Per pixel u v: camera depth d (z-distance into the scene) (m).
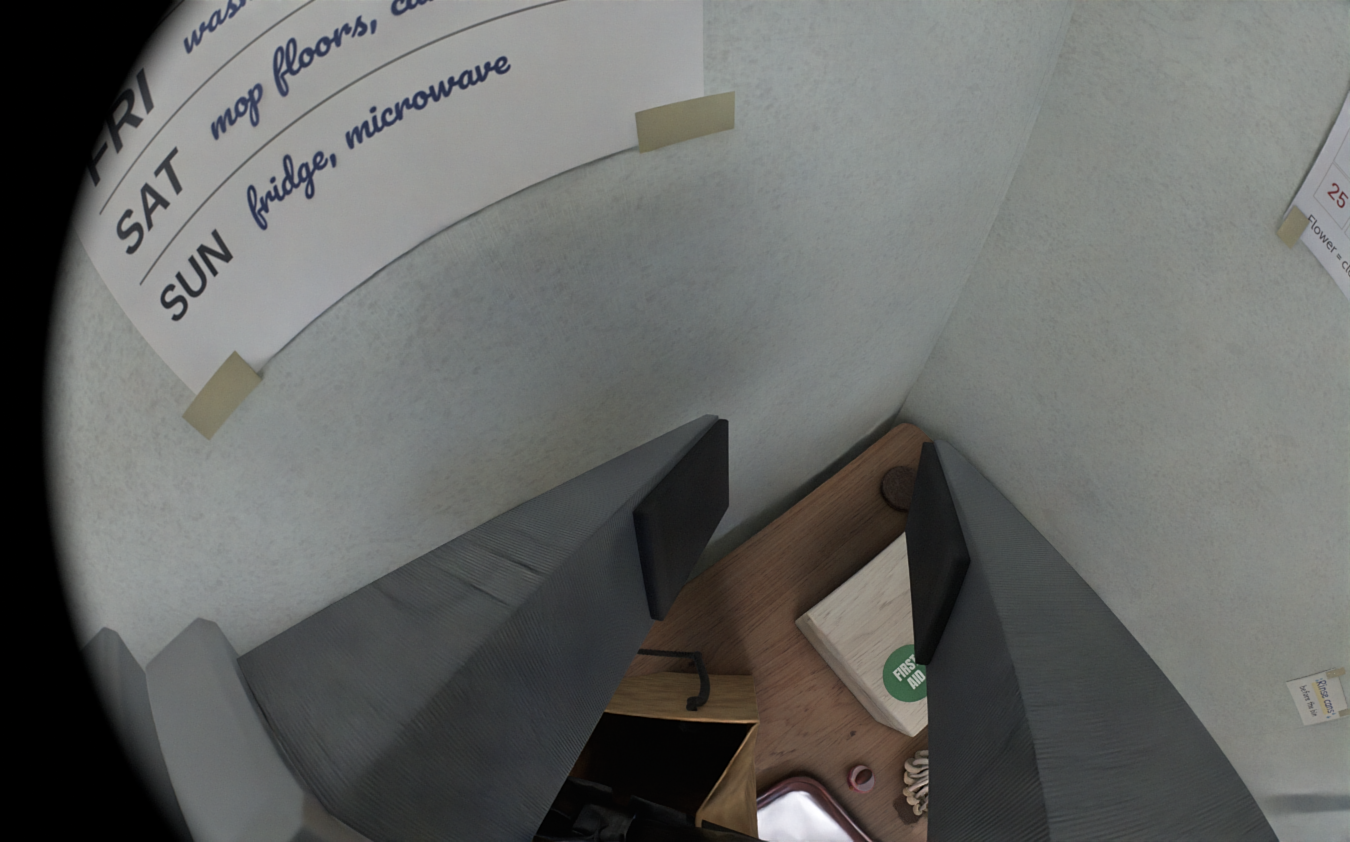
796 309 0.269
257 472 0.076
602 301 0.165
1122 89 0.192
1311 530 0.171
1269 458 0.212
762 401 0.333
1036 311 0.397
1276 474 0.207
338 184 0.059
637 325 0.189
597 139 0.109
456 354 0.130
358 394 0.104
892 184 0.232
